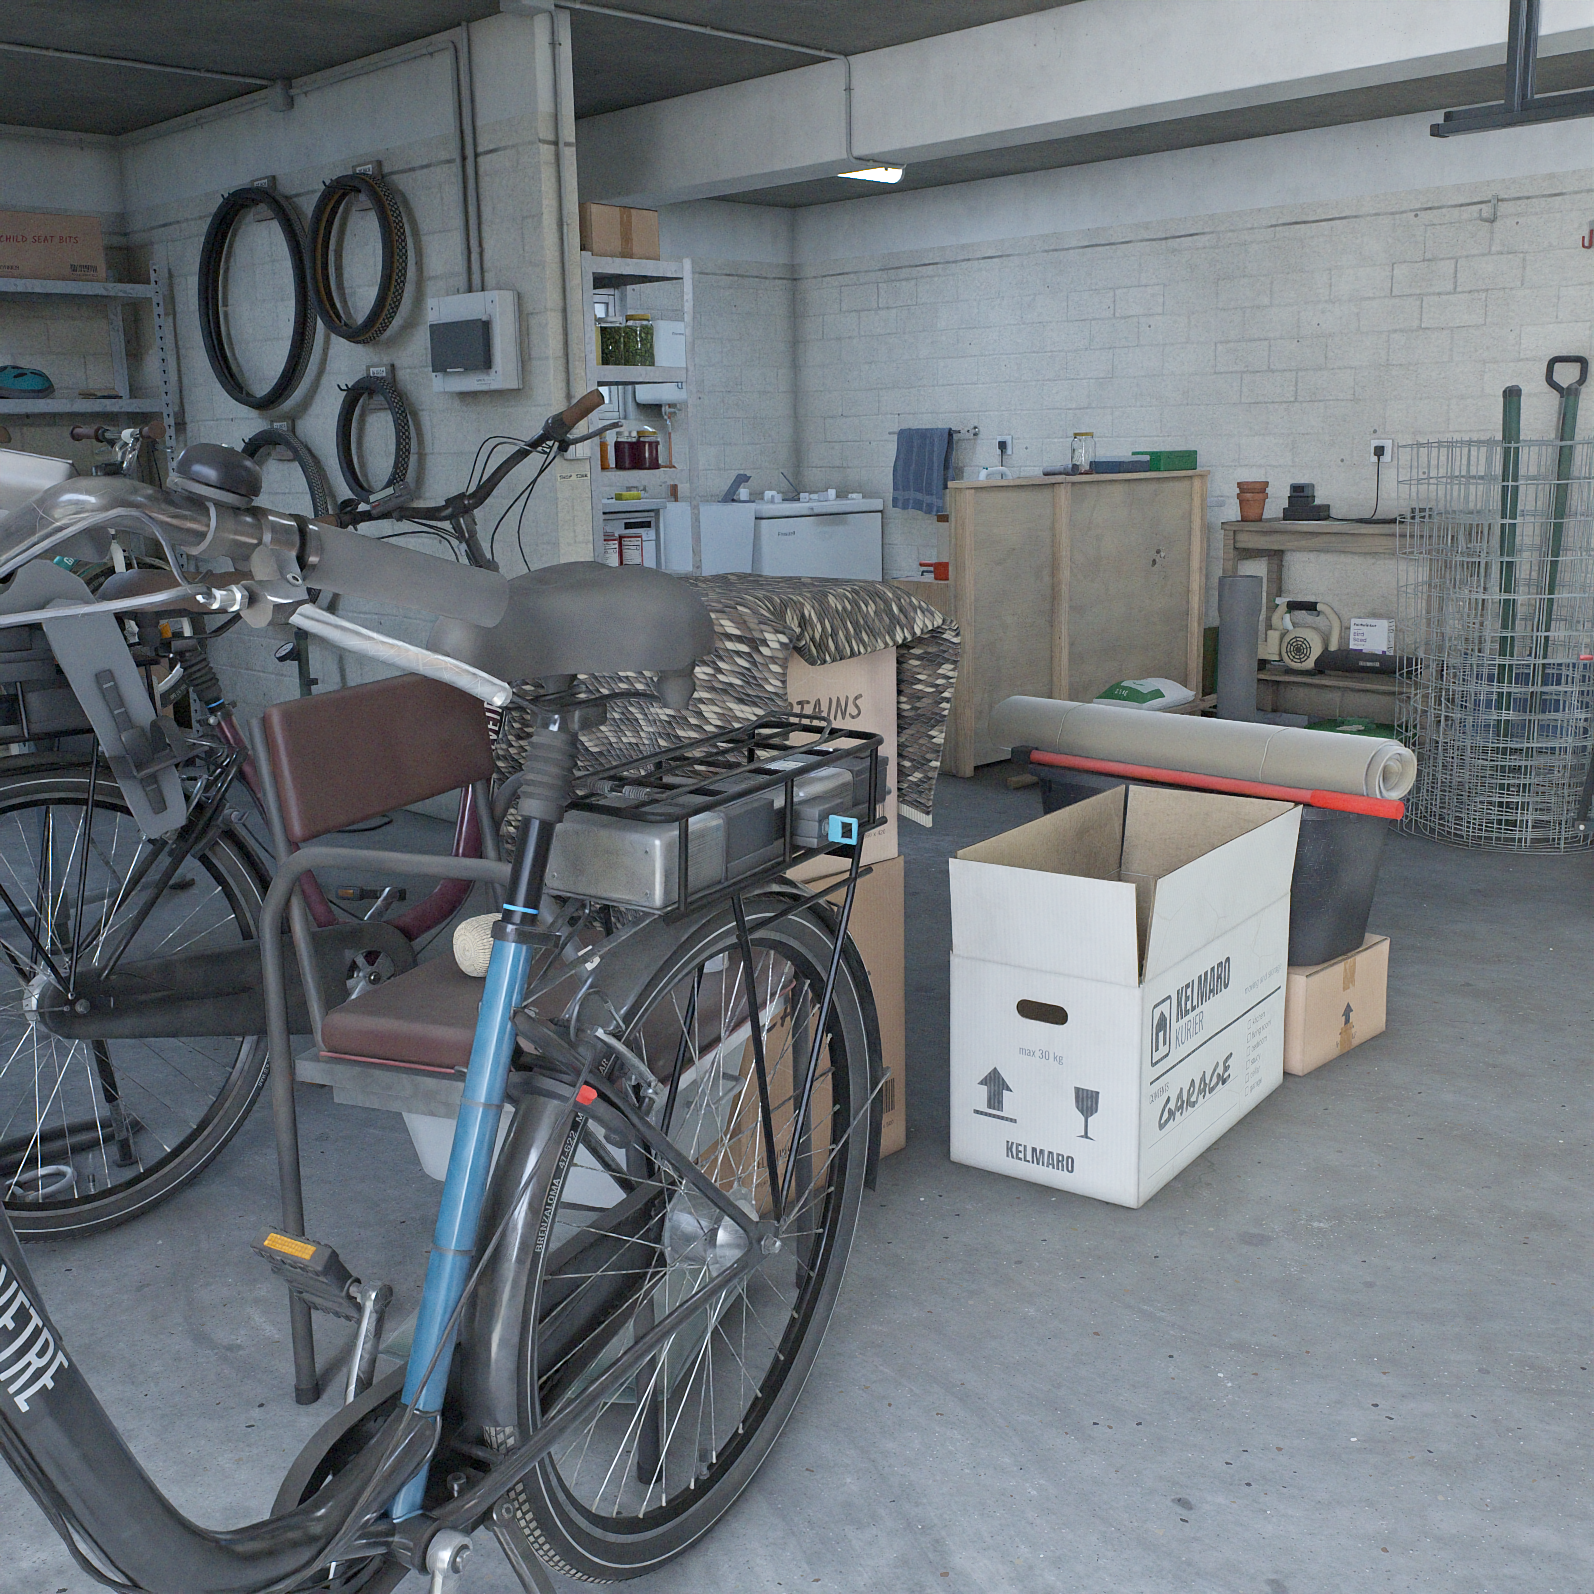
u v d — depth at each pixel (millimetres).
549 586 1382
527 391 4723
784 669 2331
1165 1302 2325
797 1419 2066
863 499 8380
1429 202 6302
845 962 1947
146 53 4938
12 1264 1010
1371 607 6715
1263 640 7076
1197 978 2701
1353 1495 1898
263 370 5737
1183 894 2586
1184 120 6341
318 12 4510
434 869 1884
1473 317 6254
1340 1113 2952
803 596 2497
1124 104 4502
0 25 4581
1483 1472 1934
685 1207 1761
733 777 1767
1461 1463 1952
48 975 2524
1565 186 5957
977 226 7776
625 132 5903
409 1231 2579
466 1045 1956
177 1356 2237
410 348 5096
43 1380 1032
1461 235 6238
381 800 2131
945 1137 2885
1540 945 3877
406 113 4921
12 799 2499
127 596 2568
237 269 5753
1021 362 7723
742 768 1626
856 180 7671
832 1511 1888
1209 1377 2139
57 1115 3057
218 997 2672
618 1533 1687
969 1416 2065
